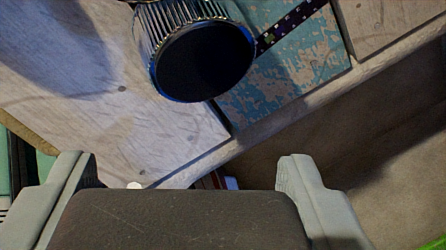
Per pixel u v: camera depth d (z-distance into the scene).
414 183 1.038
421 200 1.013
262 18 0.435
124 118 0.463
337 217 0.127
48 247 0.056
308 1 0.439
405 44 0.526
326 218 0.126
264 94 0.504
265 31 0.446
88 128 0.457
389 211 1.028
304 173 0.150
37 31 0.372
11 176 0.847
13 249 0.108
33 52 0.383
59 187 0.134
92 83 0.423
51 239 0.058
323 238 0.119
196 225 0.060
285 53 0.474
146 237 0.057
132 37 0.404
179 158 0.529
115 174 0.513
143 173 0.525
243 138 0.545
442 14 0.521
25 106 0.416
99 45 0.399
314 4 0.444
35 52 0.384
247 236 0.059
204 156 0.550
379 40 0.507
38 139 0.552
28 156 0.921
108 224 0.059
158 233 0.058
